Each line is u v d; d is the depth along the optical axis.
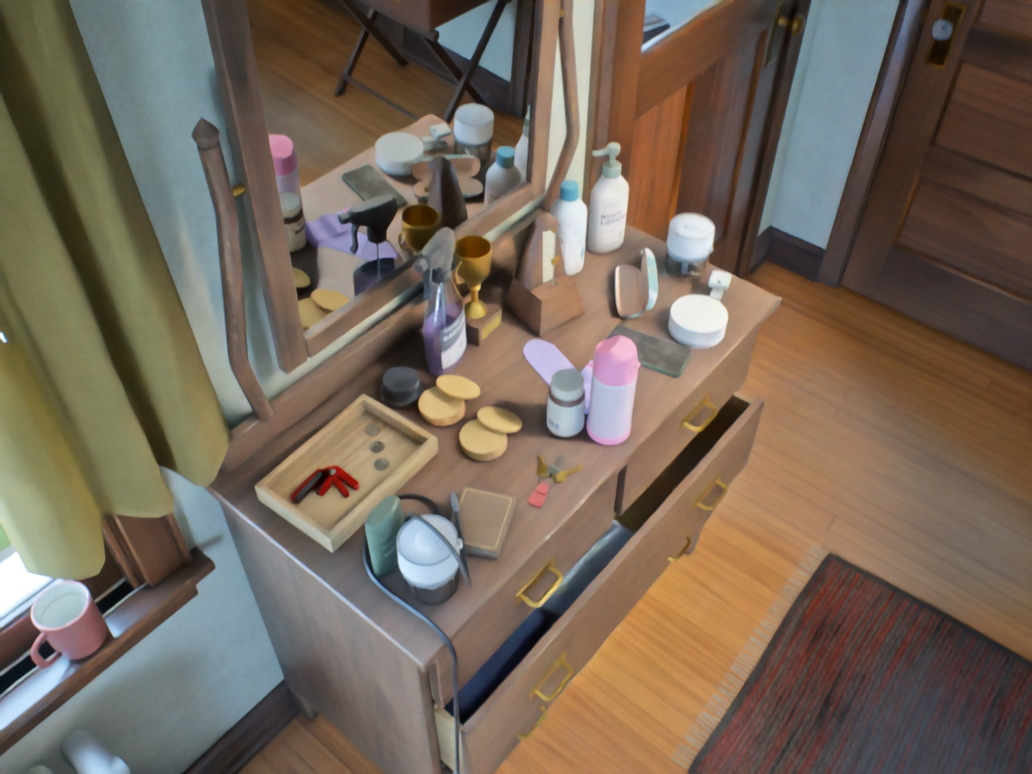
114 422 1.180
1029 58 2.360
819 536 2.432
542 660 1.545
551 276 1.696
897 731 2.066
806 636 2.226
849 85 2.709
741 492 2.531
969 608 2.286
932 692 2.129
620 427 1.501
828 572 2.350
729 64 2.371
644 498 1.984
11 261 0.993
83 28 1.023
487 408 1.563
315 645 1.635
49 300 1.027
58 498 1.154
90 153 0.954
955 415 2.728
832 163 2.885
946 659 2.186
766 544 2.414
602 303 1.772
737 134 2.623
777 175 2.994
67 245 1.080
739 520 2.467
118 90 1.089
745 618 2.266
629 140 2.118
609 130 2.026
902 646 2.209
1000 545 2.414
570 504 1.445
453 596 1.332
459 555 1.294
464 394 1.572
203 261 1.308
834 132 2.823
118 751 1.685
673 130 2.298
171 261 1.265
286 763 2.019
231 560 1.682
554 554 1.500
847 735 2.060
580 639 1.666
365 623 1.317
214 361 1.416
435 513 1.424
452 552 1.243
